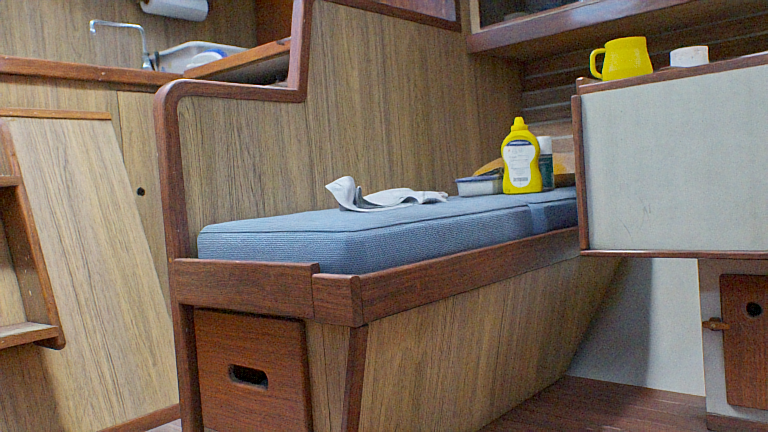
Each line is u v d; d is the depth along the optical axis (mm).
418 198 1346
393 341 1069
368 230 1024
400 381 1109
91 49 2206
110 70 1863
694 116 1160
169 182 1249
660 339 1640
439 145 1941
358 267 999
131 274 1661
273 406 1108
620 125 1247
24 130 1621
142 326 1626
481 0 2144
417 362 1138
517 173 1577
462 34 2052
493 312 1320
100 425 1467
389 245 1048
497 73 2212
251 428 1156
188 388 1268
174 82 1263
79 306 1540
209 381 1234
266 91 1434
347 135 1636
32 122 1644
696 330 1608
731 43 1929
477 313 1269
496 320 1337
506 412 1464
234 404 1185
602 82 1288
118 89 1900
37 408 1395
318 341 1043
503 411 1450
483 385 1350
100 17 2233
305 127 1527
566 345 1662
